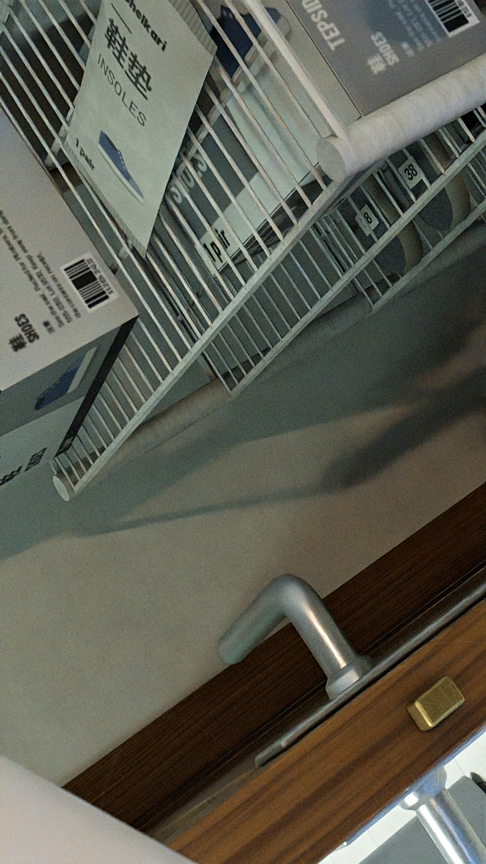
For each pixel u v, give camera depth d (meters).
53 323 1.155
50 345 1.146
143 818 1.552
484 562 1.778
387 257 1.524
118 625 1.620
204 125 0.998
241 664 1.632
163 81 0.981
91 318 1.165
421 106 0.903
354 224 1.547
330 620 0.768
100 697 1.586
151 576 1.652
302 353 1.582
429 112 0.904
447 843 0.737
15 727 1.549
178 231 1.825
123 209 1.105
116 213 1.120
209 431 1.737
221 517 1.702
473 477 1.818
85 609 1.616
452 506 1.783
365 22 0.984
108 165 1.090
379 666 0.750
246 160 1.088
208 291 1.079
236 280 1.823
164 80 0.980
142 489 1.686
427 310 1.889
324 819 0.674
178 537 1.678
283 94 1.017
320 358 1.817
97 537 1.650
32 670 1.576
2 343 1.137
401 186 1.458
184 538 1.679
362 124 0.888
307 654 1.658
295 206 1.115
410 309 1.882
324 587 1.707
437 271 1.673
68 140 1.136
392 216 1.498
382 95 0.967
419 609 1.721
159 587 1.650
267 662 1.641
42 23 1.276
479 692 0.719
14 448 1.283
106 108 1.054
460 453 1.825
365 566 1.732
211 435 1.736
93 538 1.648
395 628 1.713
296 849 0.666
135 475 1.690
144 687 1.604
